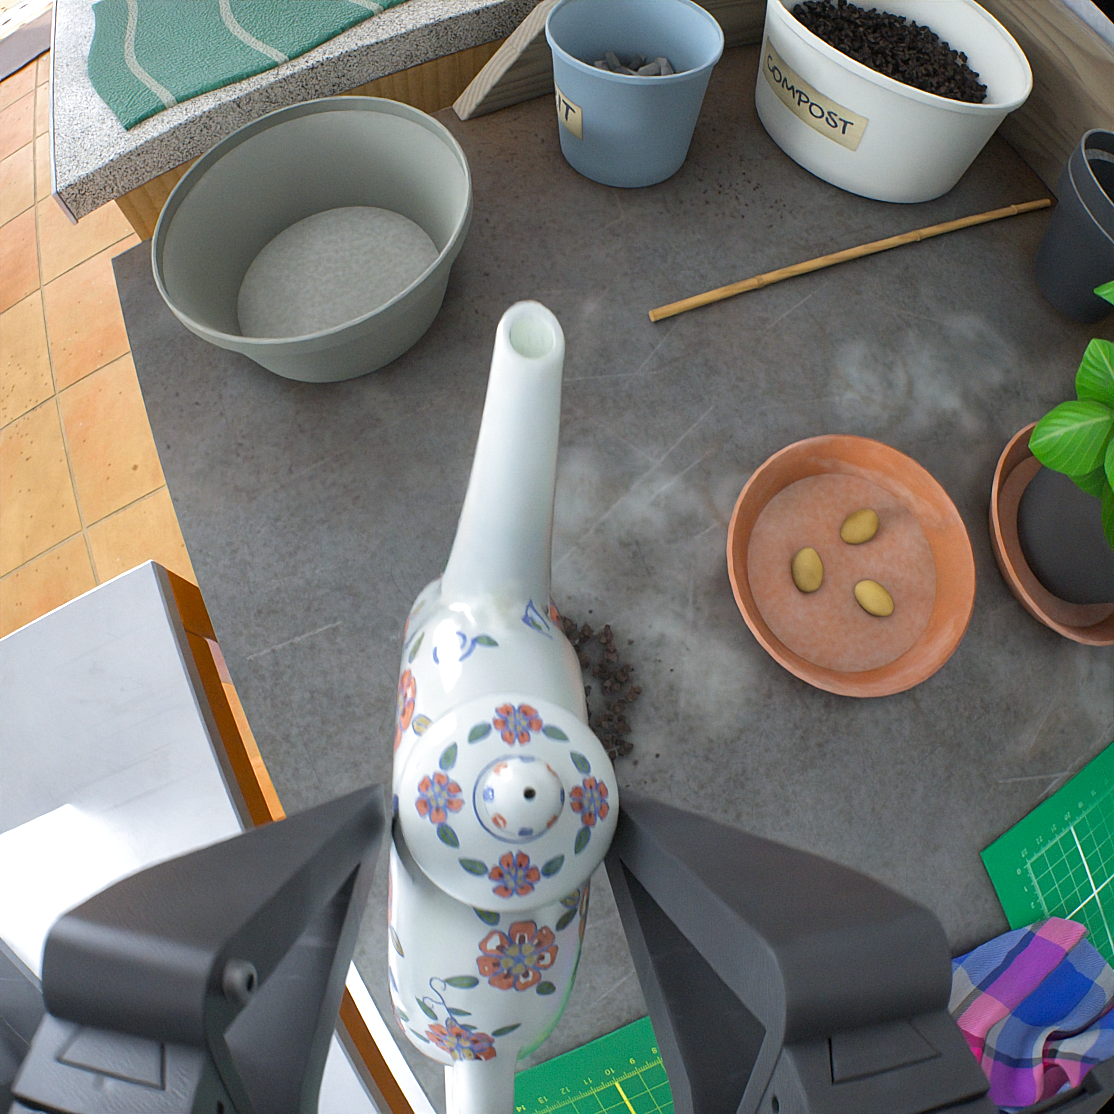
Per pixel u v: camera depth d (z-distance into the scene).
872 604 0.312
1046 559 0.300
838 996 0.062
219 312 0.347
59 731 0.337
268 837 0.100
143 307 0.376
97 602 0.355
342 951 0.107
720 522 0.335
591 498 0.339
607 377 0.356
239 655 0.322
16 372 1.365
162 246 0.313
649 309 0.366
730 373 0.356
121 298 0.379
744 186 0.390
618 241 0.379
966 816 0.295
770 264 0.374
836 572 0.323
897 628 0.315
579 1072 0.267
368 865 0.125
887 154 0.347
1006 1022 0.261
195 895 0.076
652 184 0.388
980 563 0.327
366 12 0.386
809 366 0.356
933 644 0.304
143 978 0.060
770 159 0.396
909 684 0.291
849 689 0.292
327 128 0.342
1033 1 0.306
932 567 0.323
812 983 0.063
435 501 0.340
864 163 0.361
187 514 0.341
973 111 0.296
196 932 0.067
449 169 0.326
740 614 0.323
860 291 0.369
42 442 1.314
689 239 0.379
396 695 0.316
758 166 0.394
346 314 0.365
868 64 0.353
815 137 0.365
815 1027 0.062
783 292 0.369
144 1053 0.056
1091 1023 0.249
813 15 0.379
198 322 0.304
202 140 0.388
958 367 0.356
